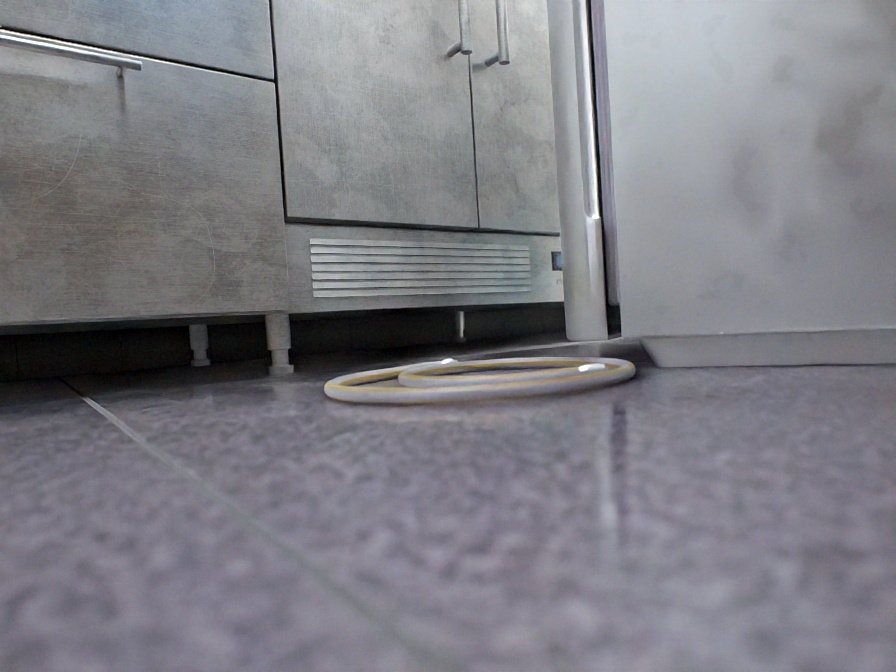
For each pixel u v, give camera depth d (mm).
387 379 753
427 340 1914
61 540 214
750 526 186
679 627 130
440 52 1126
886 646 118
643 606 140
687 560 164
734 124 614
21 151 738
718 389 489
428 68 1109
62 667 130
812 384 484
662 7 642
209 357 1513
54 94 759
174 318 869
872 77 556
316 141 972
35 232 745
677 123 641
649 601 143
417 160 1090
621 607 140
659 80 648
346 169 1004
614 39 669
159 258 829
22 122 739
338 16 1000
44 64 753
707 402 428
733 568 157
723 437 313
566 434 346
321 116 978
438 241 1152
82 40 779
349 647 130
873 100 556
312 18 972
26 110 742
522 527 198
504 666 120
